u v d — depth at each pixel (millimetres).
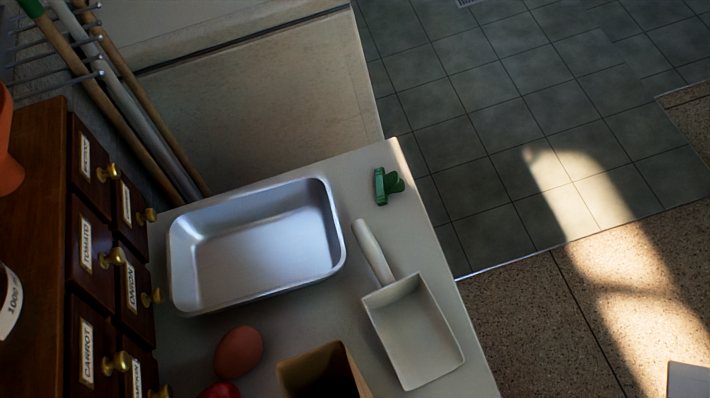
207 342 937
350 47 1564
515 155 2136
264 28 1456
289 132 1735
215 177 1795
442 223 2035
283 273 980
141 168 1751
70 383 617
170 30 1434
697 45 2275
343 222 1017
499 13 2535
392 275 904
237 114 1635
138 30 1453
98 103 1149
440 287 926
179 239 1007
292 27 1478
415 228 988
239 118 1647
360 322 915
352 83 1658
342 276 962
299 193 1023
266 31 1470
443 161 2171
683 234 1883
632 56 2296
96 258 760
